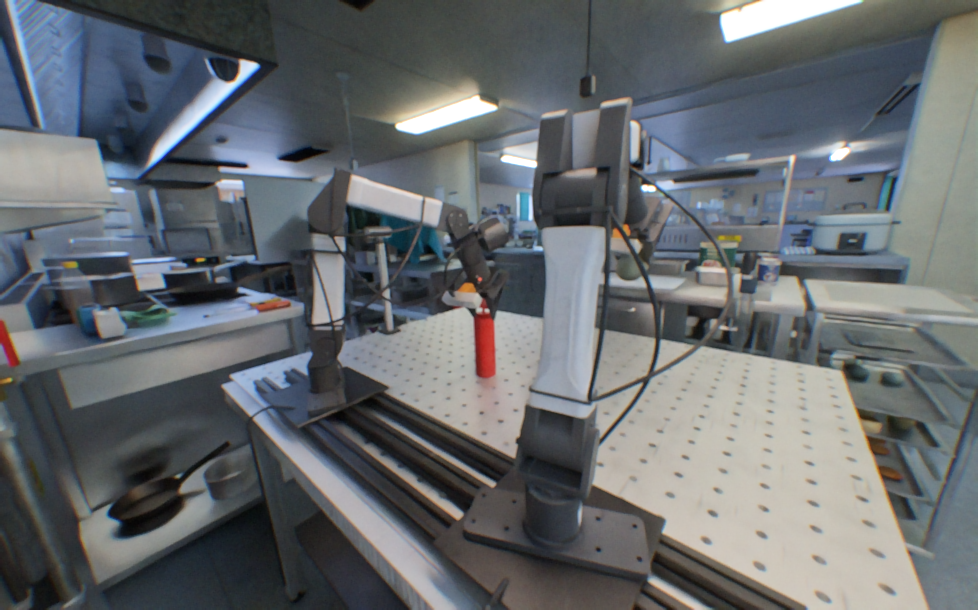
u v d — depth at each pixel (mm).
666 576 369
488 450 547
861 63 2657
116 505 1226
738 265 2965
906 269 2033
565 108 3468
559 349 353
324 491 516
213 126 3647
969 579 1118
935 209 2242
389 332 1246
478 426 663
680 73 2723
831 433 605
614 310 1564
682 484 501
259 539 1355
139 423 1322
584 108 3489
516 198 10560
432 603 357
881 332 1336
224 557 1284
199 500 1277
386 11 1816
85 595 860
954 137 2138
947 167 2178
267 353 1279
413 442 572
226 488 1268
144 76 2406
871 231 2134
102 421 1244
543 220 357
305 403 702
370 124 3769
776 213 11712
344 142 4506
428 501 448
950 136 2146
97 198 1872
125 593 1167
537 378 368
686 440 600
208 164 5314
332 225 642
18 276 2060
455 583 374
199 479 1386
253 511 1492
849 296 1221
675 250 2973
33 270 2163
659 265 1827
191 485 1355
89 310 1015
